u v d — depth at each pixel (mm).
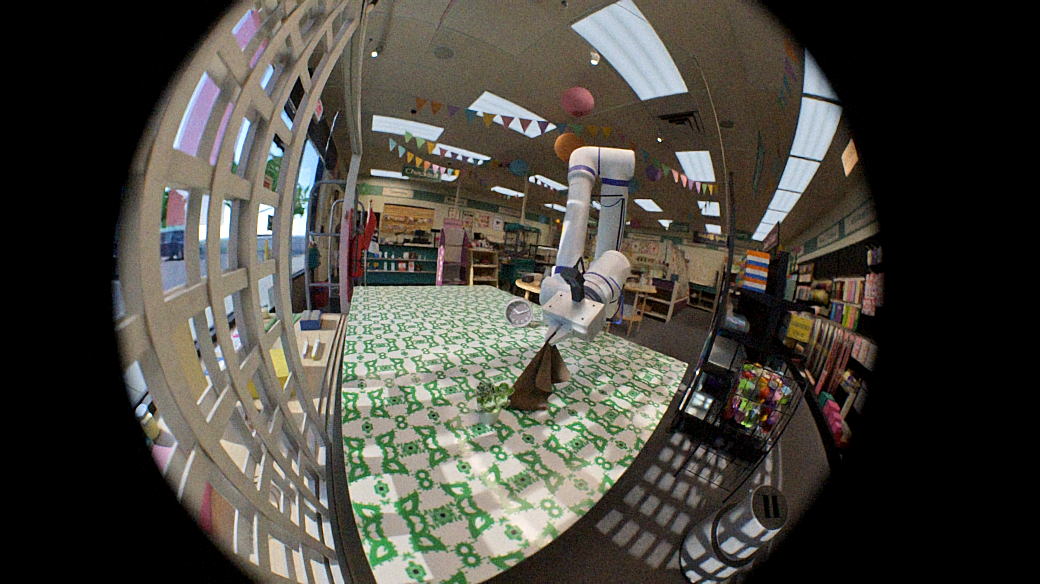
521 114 2304
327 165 2625
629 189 3330
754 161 1216
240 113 71
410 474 240
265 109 119
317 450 384
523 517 189
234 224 155
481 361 650
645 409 426
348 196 1316
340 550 124
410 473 242
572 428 386
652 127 1829
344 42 222
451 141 3336
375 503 168
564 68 1336
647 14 426
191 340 201
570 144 2186
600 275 495
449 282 3392
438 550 123
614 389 528
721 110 922
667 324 3724
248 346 190
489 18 826
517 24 877
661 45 644
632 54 882
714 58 446
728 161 1612
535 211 8833
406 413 380
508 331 923
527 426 393
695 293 6244
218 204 91
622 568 229
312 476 258
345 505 317
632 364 676
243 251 184
